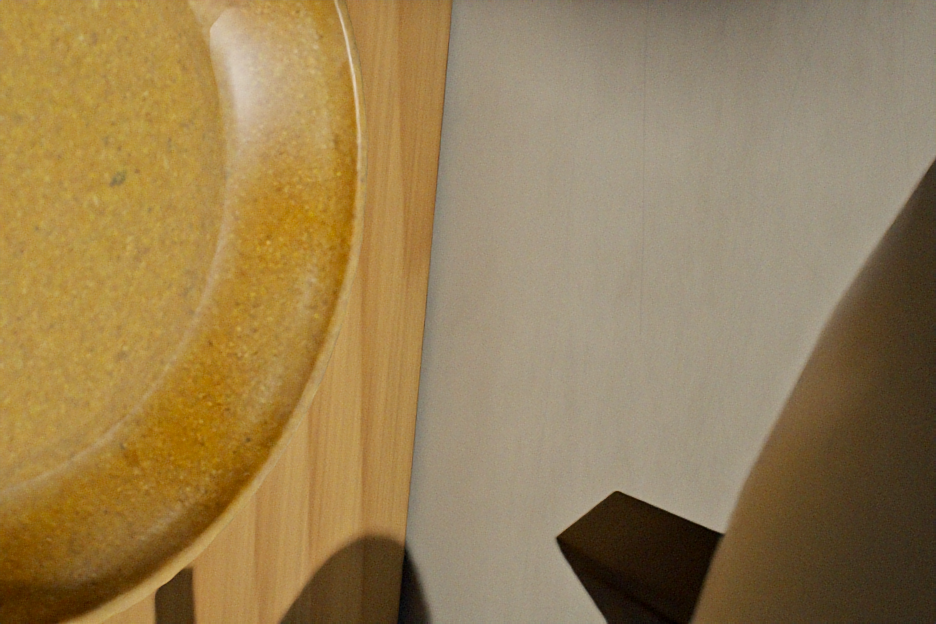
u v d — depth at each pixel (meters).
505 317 0.301
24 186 0.211
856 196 0.246
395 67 0.292
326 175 0.249
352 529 0.299
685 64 0.270
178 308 0.241
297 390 0.242
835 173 0.249
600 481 0.284
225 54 0.241
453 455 0.312
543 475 0.294
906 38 0.239
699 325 0.269
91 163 0.221
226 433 0.238
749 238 0.261
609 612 0.060
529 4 0.297
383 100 0.290
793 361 0.255
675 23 0.272
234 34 0.240
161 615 0.252
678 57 0.272
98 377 0.228
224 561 0.265
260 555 0.274
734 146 0.263
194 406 0.239
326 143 0.248
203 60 0.239
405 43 0.294
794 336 0.255
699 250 0.269
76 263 0.221
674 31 0.272
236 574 0.269
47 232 0.216
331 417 0.288
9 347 0.212
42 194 0.214
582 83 0.287
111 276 0.228
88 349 0.225
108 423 0.230
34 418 0.217
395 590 0.317
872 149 0.244
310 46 0.242
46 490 0.219
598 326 0.285
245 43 0.241
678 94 0.272
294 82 0.245
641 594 0.053
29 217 0.212
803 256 0.253
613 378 0.282
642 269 0.278
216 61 0.241
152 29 0.228
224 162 0.246
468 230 0.308
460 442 0.310
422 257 0.309
